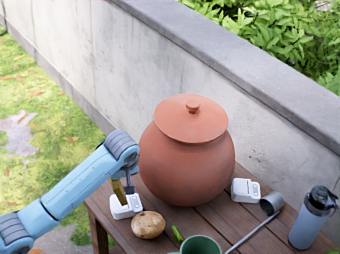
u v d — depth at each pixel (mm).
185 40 1667
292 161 1471
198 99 1308
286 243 1314
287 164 1498
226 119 1251
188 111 1243
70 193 1005
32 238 983
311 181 1432
